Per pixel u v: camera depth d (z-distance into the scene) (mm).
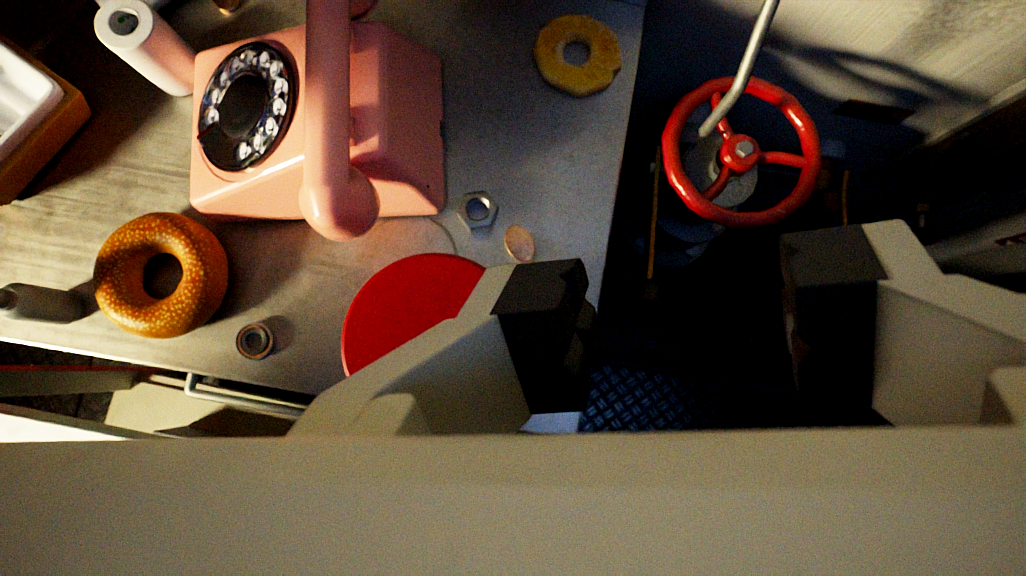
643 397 1356
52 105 454
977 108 597
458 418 74
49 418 612
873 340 66
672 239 643
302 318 480
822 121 686
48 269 478
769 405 1364
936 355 57
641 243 728
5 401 1307
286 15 513
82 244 482
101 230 484
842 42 538
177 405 1106
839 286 63
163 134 496
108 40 427
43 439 585
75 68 501
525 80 513
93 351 471
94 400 1314
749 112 696
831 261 67
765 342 1378
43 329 472
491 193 499
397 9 518
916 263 62
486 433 78
